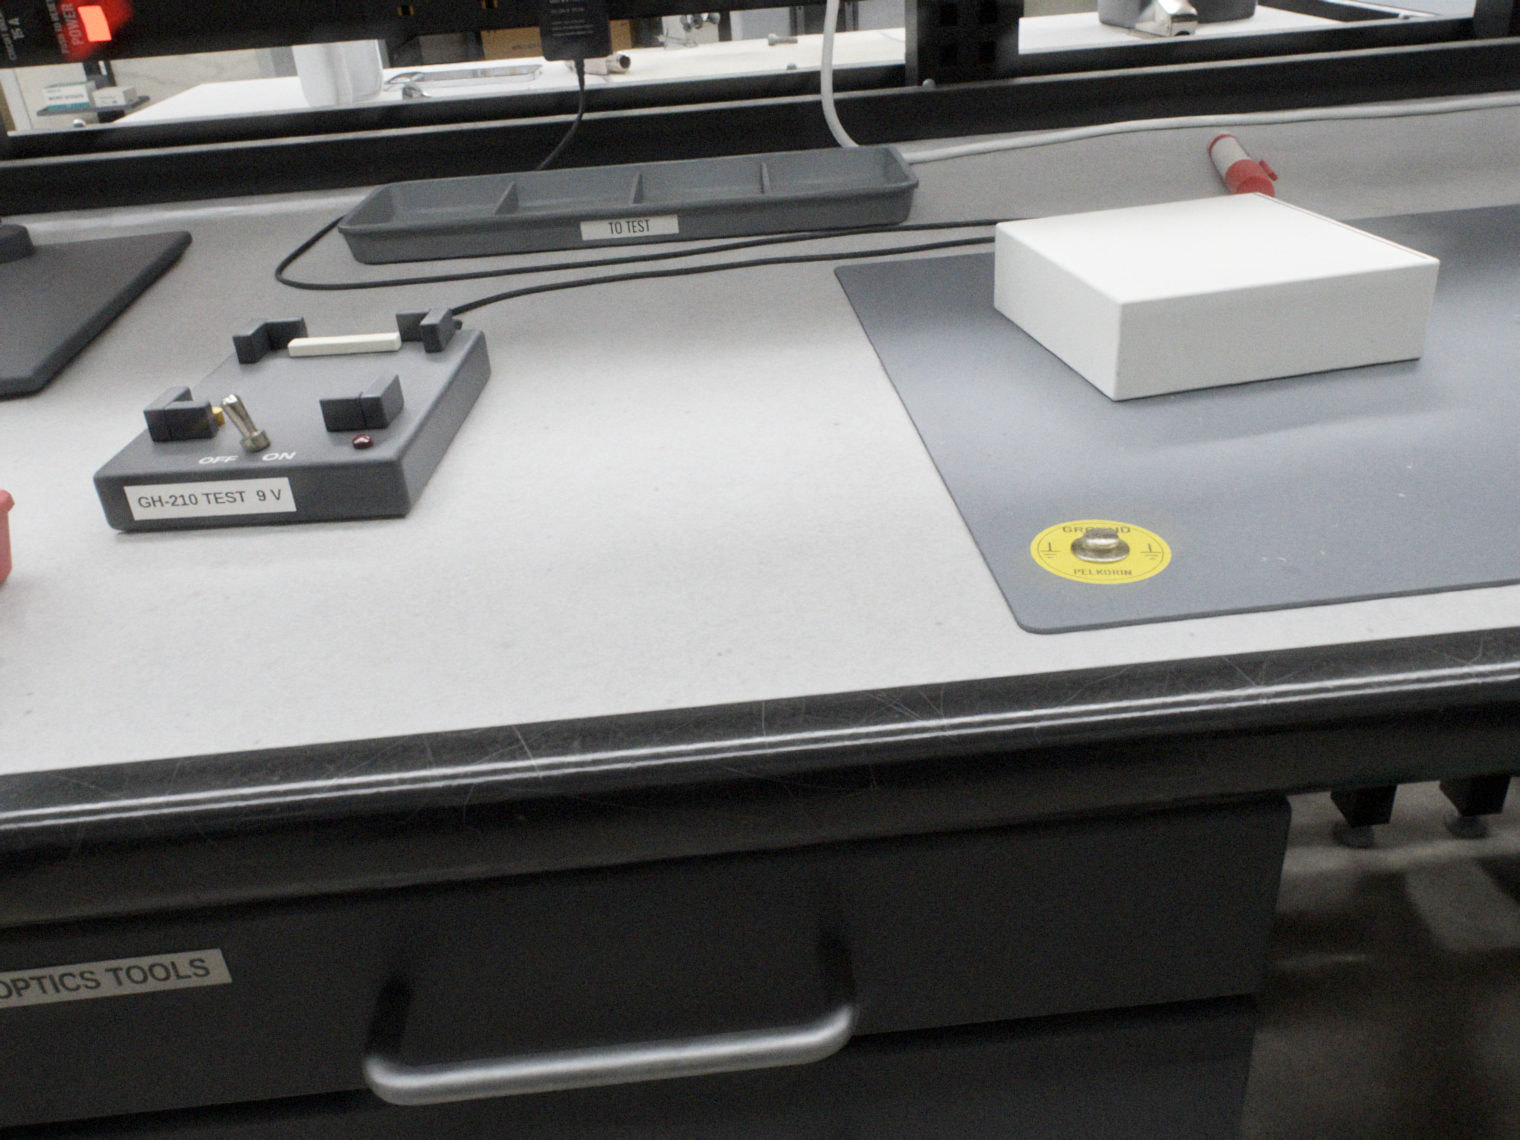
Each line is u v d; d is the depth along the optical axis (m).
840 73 0.986
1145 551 0.334
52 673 0.321
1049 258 0.461
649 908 0.360
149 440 0.402
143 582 0.362
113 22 0.780
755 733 0.280
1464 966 1.200
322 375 0.447
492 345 0.534
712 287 0.588
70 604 0.354
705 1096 0.398
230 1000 0.364
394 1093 0.337
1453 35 1.006
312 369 0.454
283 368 0.457
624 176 0.748
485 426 0.452
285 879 0.279
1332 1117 1.068
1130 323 0.414
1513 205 0.613
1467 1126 1.052
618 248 0.664
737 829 0.282
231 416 0.384
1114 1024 0.398
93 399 0.507
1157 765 0.282
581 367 0.501
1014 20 0.862
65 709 0.306
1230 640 0.298
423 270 0.651
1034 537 0.346
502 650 0.316
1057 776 0.282
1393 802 1.315
